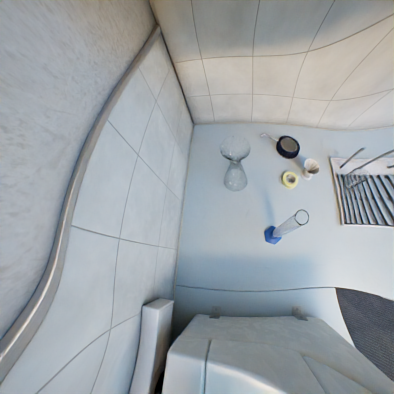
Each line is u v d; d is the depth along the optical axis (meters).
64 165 0.152
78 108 0.160
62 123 0.142
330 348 0.253
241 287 0.443
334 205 0.460
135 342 0.248
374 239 0.396
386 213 0.411
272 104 0.526
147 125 0.320
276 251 0.459
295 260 0.436
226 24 0.303
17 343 0.111
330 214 0.454
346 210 0.427
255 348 0.231
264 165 0.563
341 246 0.410
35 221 0.121
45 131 0.126
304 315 0.368
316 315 0.362
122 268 0.245
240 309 0.418
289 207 0.497
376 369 0.247
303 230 0.461
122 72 0.227
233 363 0.197
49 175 0.134
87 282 0.167
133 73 0.241
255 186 0.544
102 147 0.203
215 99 0.549
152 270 0.347
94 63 0.171
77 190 0.162
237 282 0.451
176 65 0.421
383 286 0.360
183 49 0.367
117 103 0.221
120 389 0.218
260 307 0.407
